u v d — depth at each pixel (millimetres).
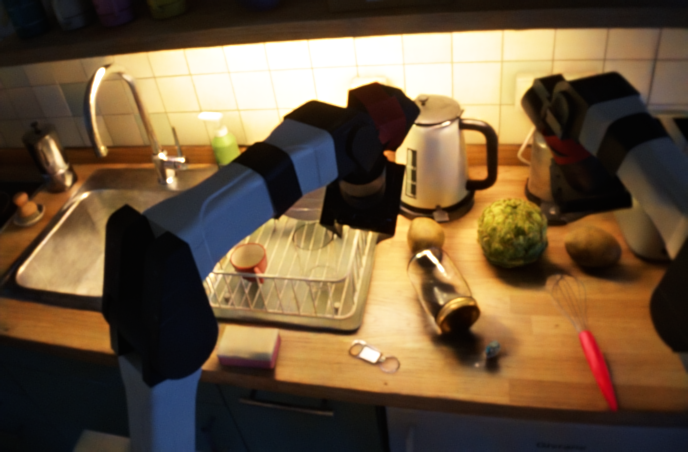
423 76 1129
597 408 709
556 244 977
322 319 928
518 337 832
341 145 519
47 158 1363
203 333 440
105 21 1070
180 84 1296
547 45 1020
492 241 929
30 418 1389
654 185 475
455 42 1066
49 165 1361
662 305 464
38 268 1230
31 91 1431
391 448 927
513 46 1039
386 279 984
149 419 460
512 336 835
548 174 1011
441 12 832
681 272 430
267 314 958
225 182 462
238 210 457
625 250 932
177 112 1352
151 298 404
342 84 1189
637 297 845
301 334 914
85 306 1049
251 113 1296
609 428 748
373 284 979
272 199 480
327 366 853
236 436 1105
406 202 1100
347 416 942
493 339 838
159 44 993
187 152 1409
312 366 858
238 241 468
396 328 890
